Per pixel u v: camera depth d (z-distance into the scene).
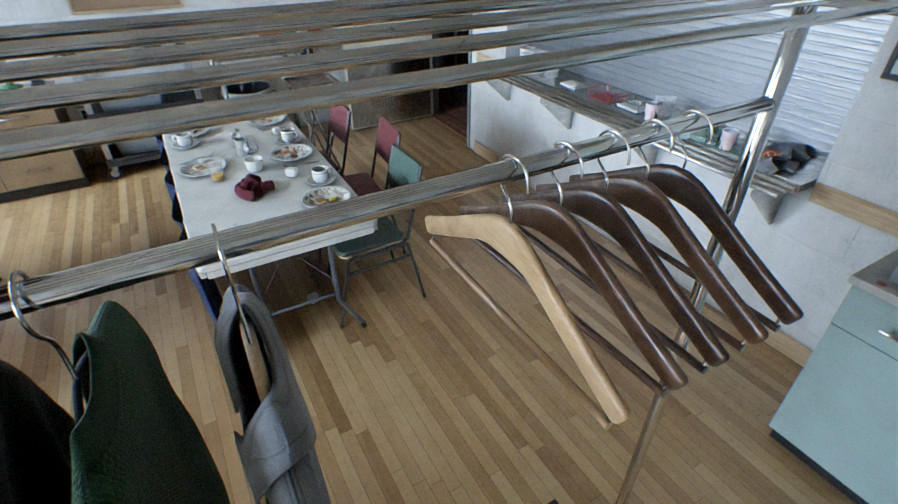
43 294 0.360
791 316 0.614
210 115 0.233
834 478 1.949
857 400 1.722
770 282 0.628
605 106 2.987
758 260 0.638
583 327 0.638
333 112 3.399
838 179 2.111
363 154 4.622
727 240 0.664
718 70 2.671
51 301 0.365
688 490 1.946
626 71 3.203
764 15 2.386
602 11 0.490
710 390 2.351
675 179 0.711
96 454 0.381
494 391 2.346
